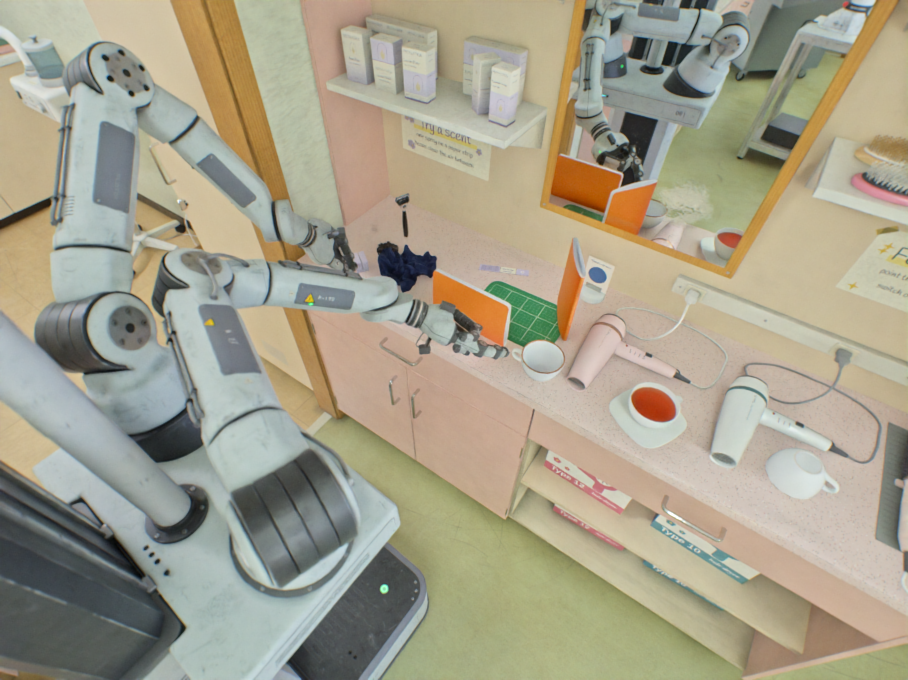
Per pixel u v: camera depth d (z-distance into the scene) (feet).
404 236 4.752
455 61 3.811
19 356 1.408
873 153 2.504
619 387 3.623
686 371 3.725
